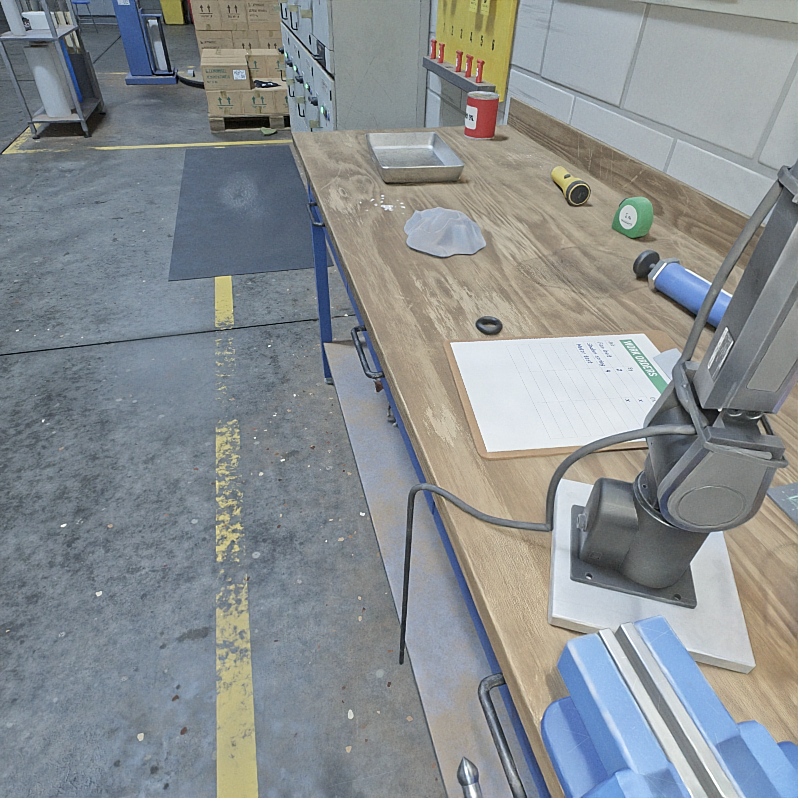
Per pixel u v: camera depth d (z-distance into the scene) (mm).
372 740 1155
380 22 2220
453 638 1130
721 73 952
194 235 3116
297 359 2216
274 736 1155
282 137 4797
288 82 3715
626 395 656
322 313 1890
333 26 2186
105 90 6070
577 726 362
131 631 1322
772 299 283
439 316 793
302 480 1714
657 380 681
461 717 1014
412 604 1186
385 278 880
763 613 445
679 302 825
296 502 1645
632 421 619
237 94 4705
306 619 1359
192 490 1668
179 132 4819
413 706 1210
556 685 396
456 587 1222
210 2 5840
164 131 4829
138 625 1334
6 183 3689
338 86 2327
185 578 1436
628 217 1025
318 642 1315
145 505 1618
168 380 2084
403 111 2461
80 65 4988
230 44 6125
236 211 3417
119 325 2371
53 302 2503
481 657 1102
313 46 2637
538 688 394
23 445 1794
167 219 3296
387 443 1572
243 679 1242
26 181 3731
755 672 407
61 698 1200
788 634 432
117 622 1338
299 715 1189
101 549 1497
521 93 1627
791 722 381
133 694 1211
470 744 980
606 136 1277
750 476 332
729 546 495
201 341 2295
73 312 2442
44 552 1484
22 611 1352
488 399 642
